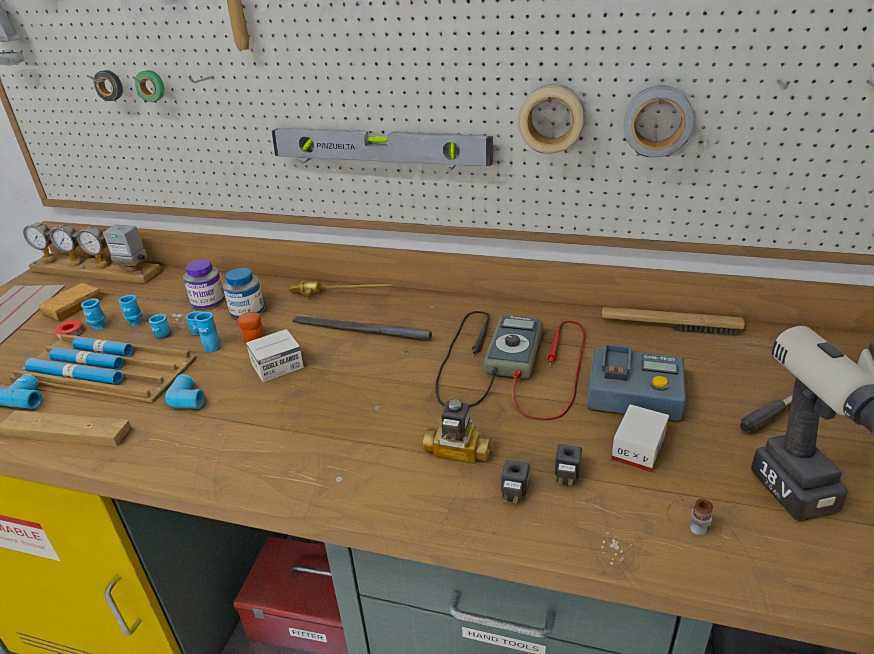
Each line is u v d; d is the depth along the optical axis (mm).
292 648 1559
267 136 1363
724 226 1202
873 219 1125
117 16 1313
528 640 1001
